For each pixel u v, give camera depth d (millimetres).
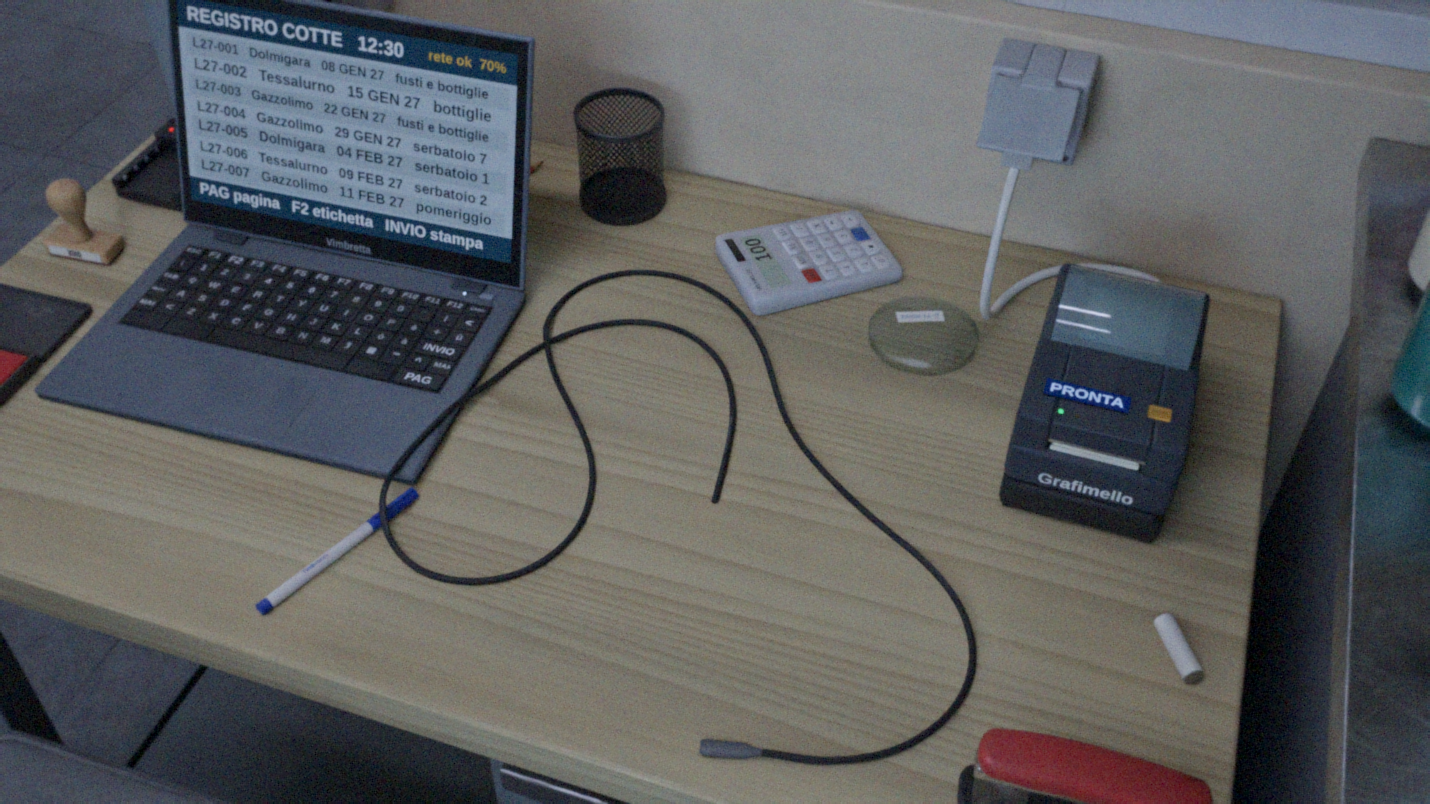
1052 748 862
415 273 1252
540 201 1351
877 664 975
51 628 1900
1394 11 1108
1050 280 1273
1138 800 847
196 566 1031
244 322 1201
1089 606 1013
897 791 906
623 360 1193
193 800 1219
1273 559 1327
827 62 1260
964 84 1229
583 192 1324
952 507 1078
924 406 1157
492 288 1239
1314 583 1117
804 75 1276
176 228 1315
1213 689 964
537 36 1347
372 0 1338
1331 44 1138
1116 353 1055
